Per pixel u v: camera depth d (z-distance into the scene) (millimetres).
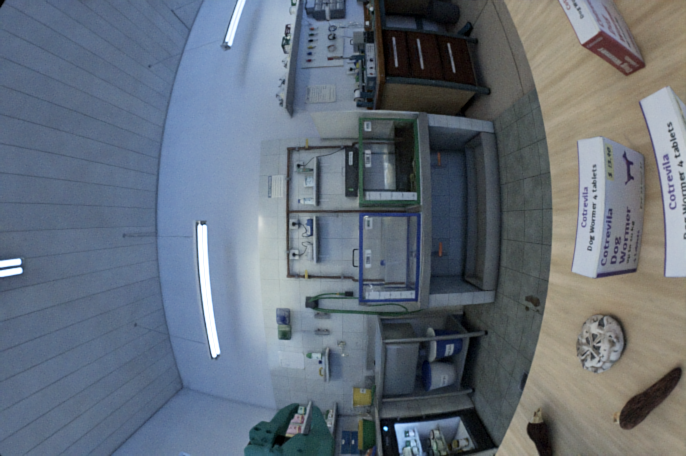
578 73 120
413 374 1728
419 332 2223
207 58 2207
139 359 1765
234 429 1874
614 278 109
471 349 1908
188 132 2248
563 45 124
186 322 2335
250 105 2212
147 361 1878
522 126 1210
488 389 1476
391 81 1558
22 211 629
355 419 2223
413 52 1528
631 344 80
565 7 67
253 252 2266
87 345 1145
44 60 473
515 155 1338
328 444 142
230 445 1629
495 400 1338
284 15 2152
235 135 2229
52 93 690
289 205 2222
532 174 1179
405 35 1521
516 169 1346
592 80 107
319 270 2234
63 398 681
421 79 1540
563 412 126
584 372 120
